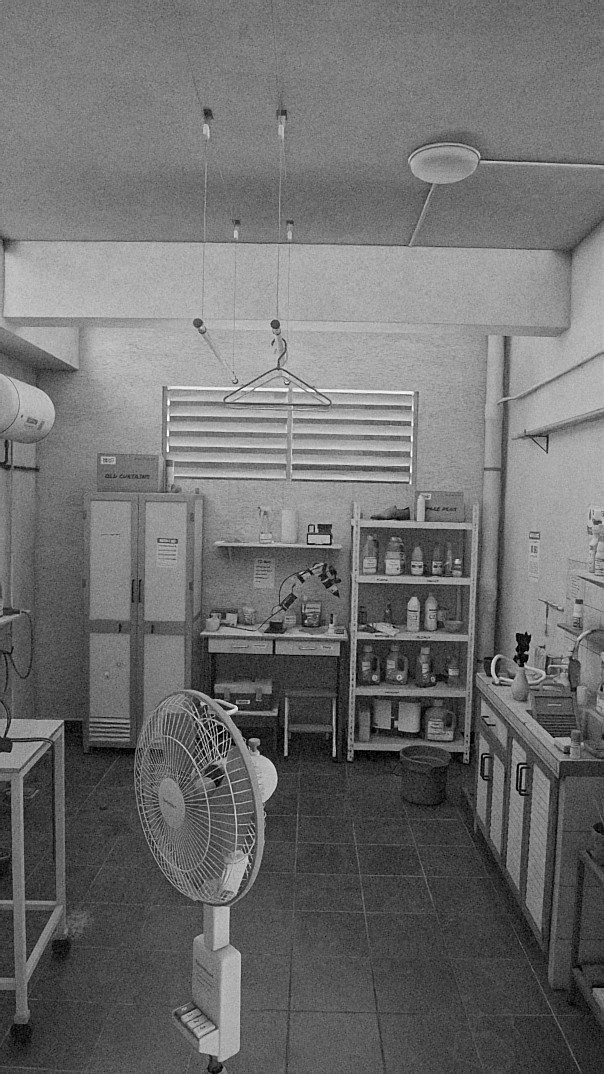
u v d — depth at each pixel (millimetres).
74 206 3229
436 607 4711
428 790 3990
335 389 4941
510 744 3011
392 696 4759
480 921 2871
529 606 4256
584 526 3422
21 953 2129
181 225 3449
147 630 4590
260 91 2272
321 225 3415
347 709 5025
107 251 3675
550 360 3965
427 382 4922
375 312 3672
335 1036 2218
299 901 3000
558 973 2445
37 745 2296
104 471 4590
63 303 3692
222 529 4991
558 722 2970
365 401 5018
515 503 4604
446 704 5030
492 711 3349
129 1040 2174
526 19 1876
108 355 4943
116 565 4580
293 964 2578
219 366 4936
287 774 4417
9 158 2755
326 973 2531
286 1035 2218
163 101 2339
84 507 4557
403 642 5012
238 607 5016
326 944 2703
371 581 4581
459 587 4972
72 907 2900
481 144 2579
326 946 2691
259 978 2494
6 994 2358
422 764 3966
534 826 2674
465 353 4909
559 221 3270
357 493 4966
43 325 3879
